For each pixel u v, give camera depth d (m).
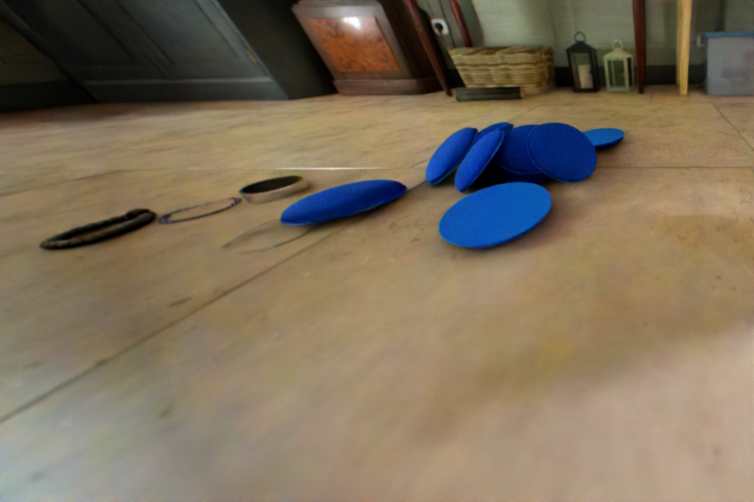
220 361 0.188
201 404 0.165
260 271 0.265
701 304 0.221
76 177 0.488
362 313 0.220
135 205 0.390
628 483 0.131
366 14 1.185
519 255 0.279
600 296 0.231
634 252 0.279
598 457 0.140
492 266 0.265
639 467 0.136
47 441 0.150
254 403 0.165
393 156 0.555
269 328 0.210
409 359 0.186
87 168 0.528
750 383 0.169
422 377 0.176
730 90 1.286
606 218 0.336
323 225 0.335
